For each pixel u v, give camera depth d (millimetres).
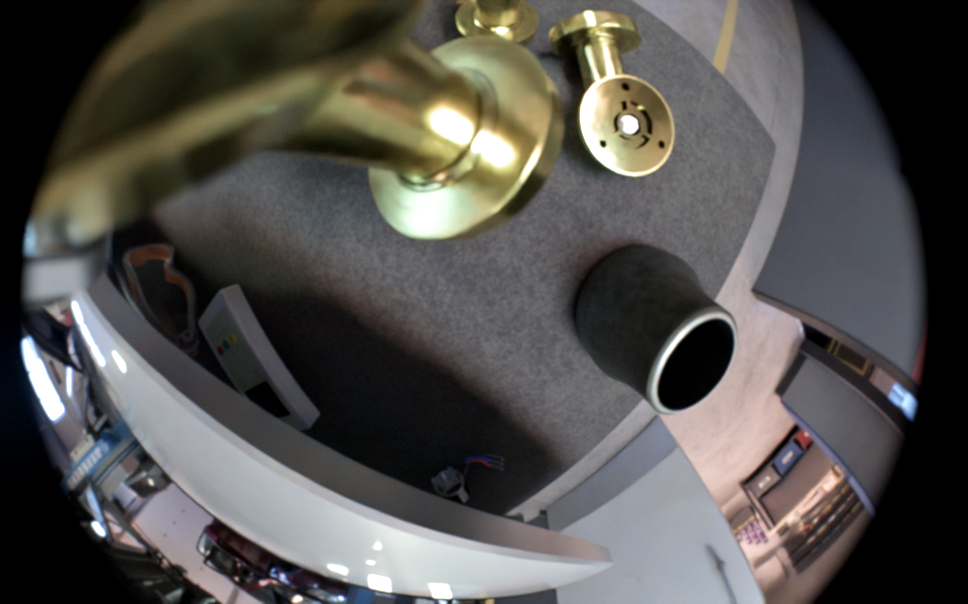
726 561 308
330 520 52
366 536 55
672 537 604
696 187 124
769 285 759
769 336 950
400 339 174
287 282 167
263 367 171
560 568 77
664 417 1164
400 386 188
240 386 185
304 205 147
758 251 809
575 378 176
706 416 1163
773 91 454
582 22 65
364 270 160
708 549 417
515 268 153
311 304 171
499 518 79
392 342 176
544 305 160
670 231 137
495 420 193
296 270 163
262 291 171
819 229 457
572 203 138
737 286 885
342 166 138
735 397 1110
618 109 88
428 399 190
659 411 78
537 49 106
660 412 78
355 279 162
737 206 122
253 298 174
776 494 1104
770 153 99
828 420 484
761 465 1477
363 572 69
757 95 511
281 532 57
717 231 131
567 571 82
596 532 987
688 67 92
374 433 210
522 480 221
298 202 146
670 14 463
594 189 134
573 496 1344
